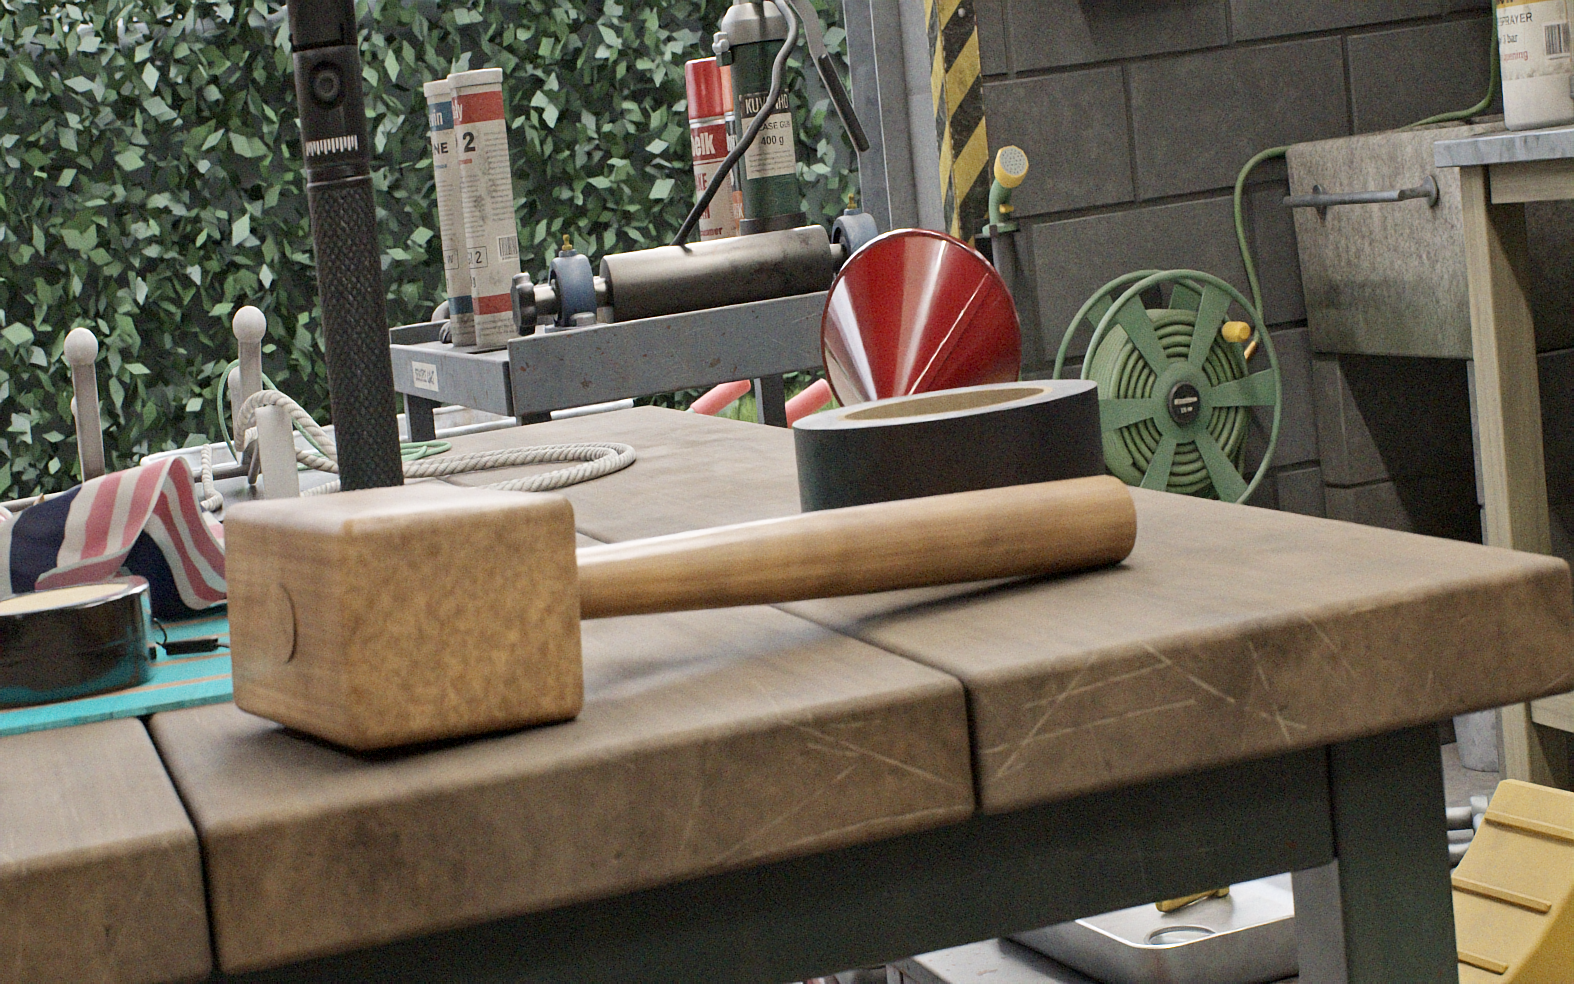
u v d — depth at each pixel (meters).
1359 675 0.879
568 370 2.764
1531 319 4.064
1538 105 3.968
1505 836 1.491
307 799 0.795
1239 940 1.596
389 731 0.826
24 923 0.767
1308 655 0.874
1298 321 4.887
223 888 0.782
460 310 3.241
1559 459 4.289
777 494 1.374
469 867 0.801
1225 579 0.948
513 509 0.844
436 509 0.835
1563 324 4.284
